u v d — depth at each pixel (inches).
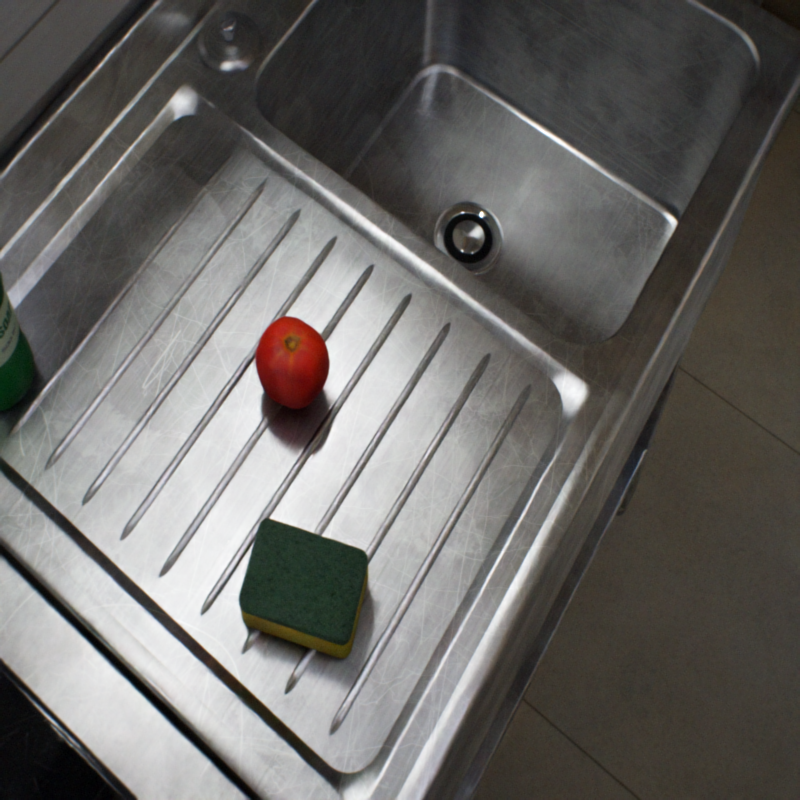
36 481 36.40
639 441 66.78
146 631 34.03
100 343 38.70
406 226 40.81
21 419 37.24
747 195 47.26
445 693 33.40
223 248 40.53
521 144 55.16
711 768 66.75
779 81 44.23
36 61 37.86
